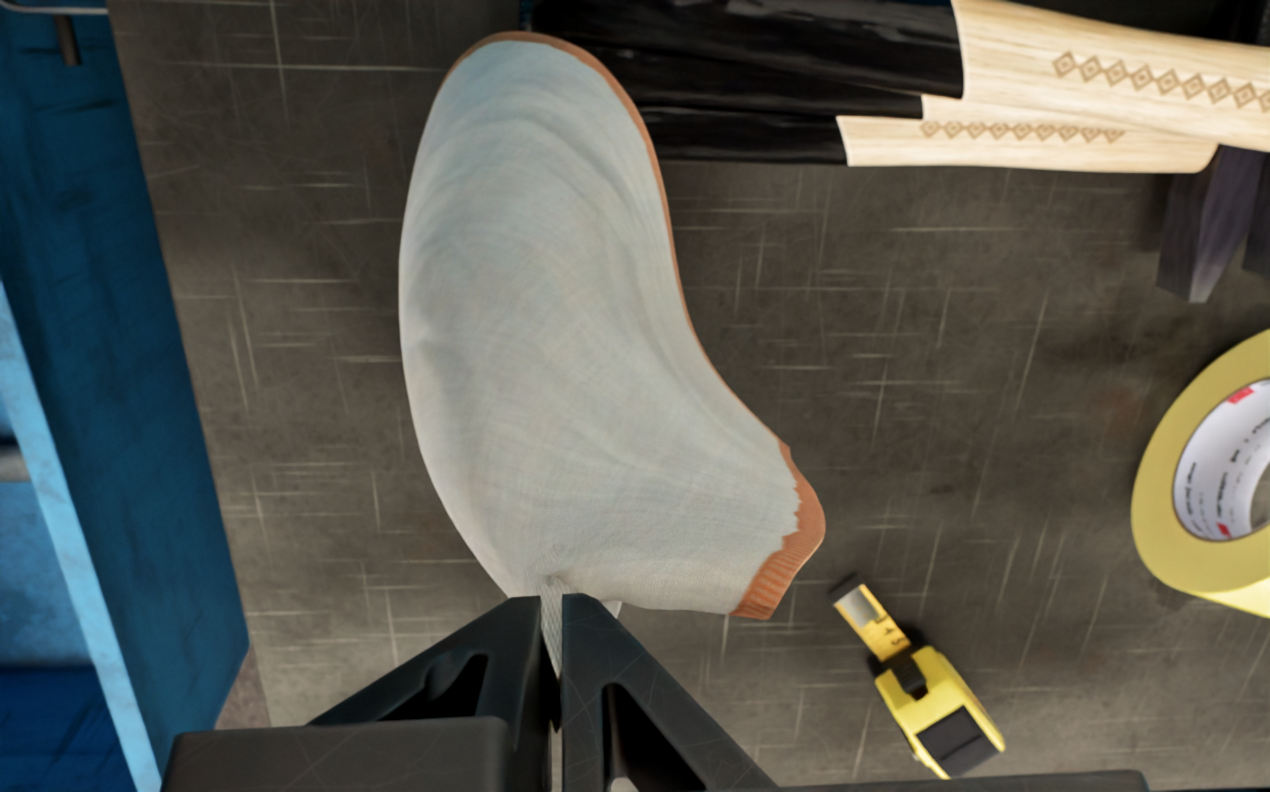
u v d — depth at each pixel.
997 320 0.465
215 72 0.388
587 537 0.139
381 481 0.492
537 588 0.134
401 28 0.383
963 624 0.566
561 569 0.133
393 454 0.484
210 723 1.147
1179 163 0.386
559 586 0.134
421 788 0.085
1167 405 0.496
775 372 0.473
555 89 0.253
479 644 0.118
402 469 0.489
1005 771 0.636
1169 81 0.322
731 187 0.424
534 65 0.261
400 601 0.532
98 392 0.871
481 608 0.538
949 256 0.447
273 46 0.384
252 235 0.423
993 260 0.449
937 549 0.536
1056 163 0.384
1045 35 0.314
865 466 0.505
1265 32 0.358
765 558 0.129
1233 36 0.373
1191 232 0.401
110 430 0.894
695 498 0.155
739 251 0.440
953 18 0.310
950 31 0.312
